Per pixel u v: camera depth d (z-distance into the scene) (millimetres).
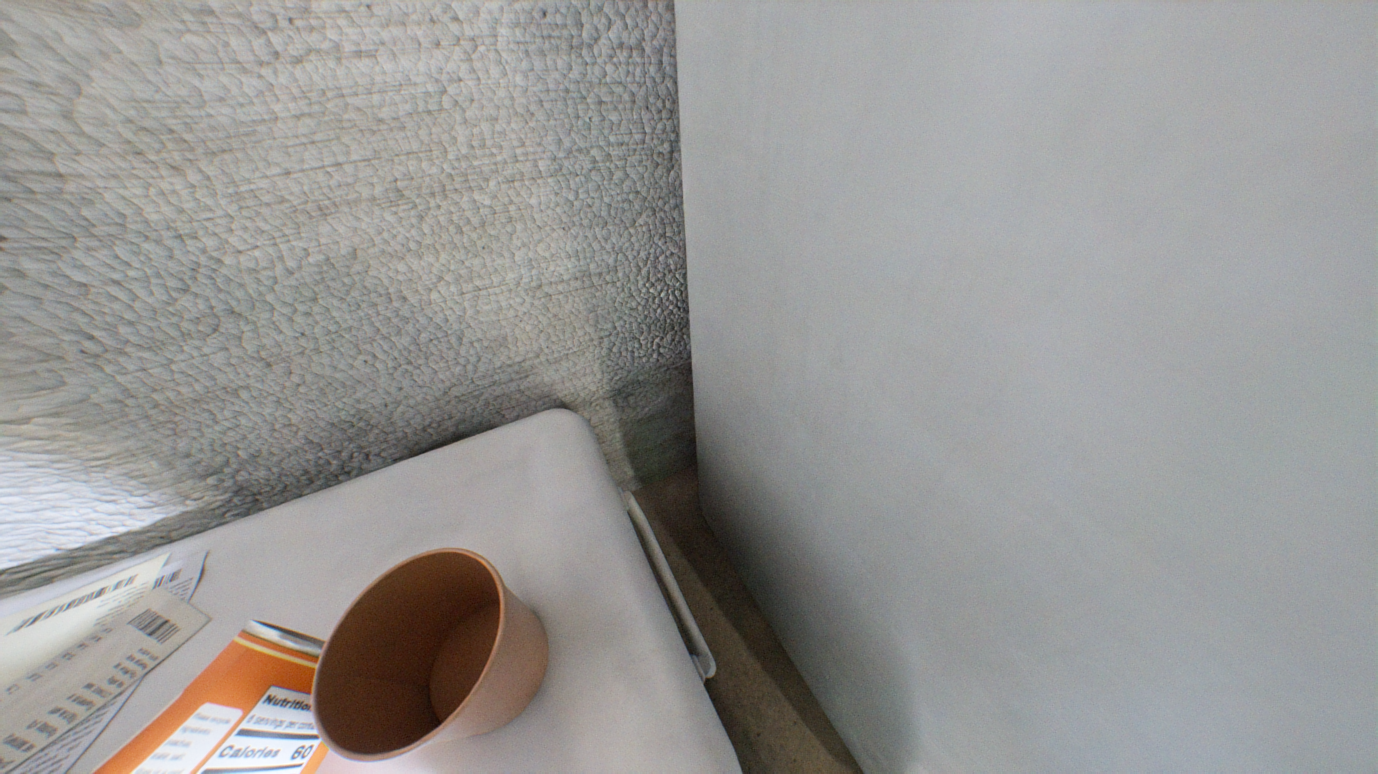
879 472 182
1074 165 76
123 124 164
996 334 109
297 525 249
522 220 318
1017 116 83
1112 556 94
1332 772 66
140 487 255
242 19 164
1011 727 147
